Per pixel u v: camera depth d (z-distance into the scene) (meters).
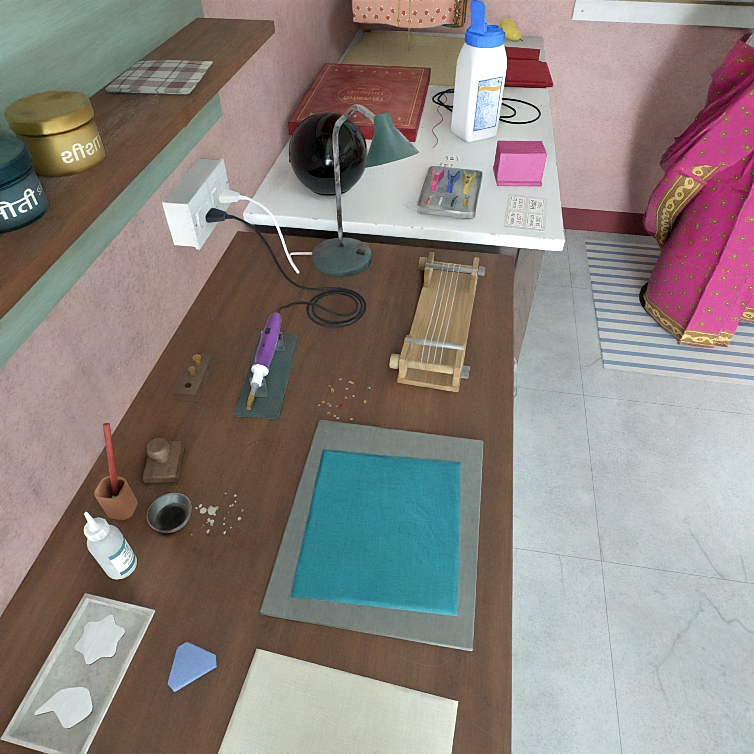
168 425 0.885
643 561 1.549
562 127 2.377
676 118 2.278
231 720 0.605
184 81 0.730
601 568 1.537
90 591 0.704
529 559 1.556
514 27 2.077
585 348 2.131
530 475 1.744
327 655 0.650
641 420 1.890
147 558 0.733
